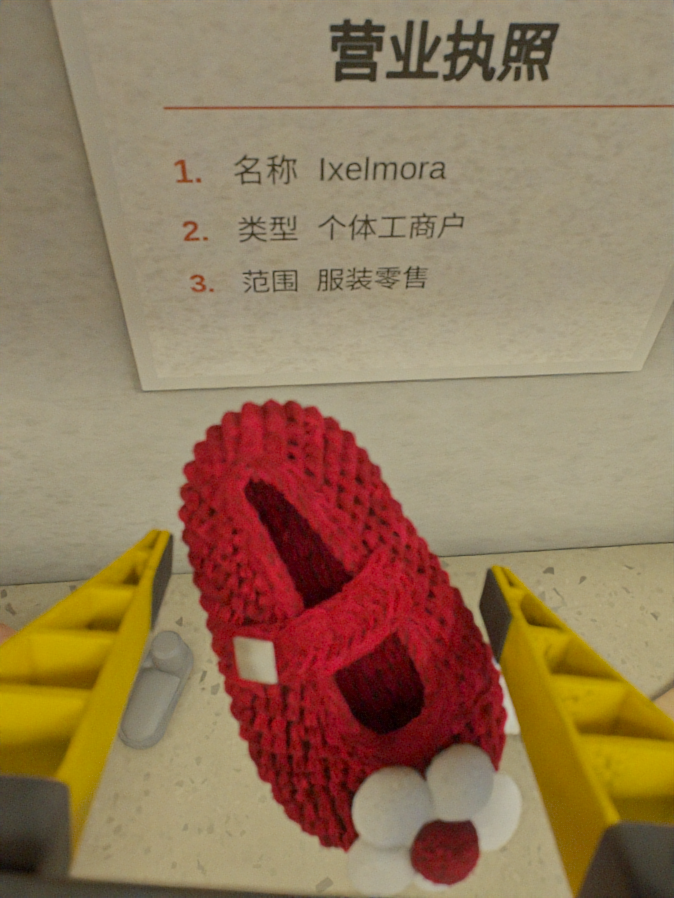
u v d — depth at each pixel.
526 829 0.343
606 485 0.407
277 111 0.228
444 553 0.444
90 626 0.143
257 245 0.263
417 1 0.209
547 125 0.240
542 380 0.339
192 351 0.297
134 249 0.259
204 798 0.346
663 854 0.100
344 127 0.234
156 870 0.326
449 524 0.421
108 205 0.246
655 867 0.098
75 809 0.102
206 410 0.332
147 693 0.368
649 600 0.428
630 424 0.370
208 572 0.156
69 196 0.249
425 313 0.294
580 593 0.430
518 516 0.422
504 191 0.257
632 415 0.365
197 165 0.238
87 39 0.207
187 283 0.272
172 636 0.378
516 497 0.407
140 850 0.331
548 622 0.155
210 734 0.367
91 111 0.223
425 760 0.160
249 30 0.210
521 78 0.228
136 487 0.368
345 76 0.222
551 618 0.154
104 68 0.214
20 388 0.311
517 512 0.419
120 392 0.318
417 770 0.157
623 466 0.396
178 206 0.249
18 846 0.088
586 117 0.239
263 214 0.254
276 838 0.336
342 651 0.145
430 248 0.271
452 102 0.231
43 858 0.089
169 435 0.342
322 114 0.230
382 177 0.248
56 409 0.322
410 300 0.289
